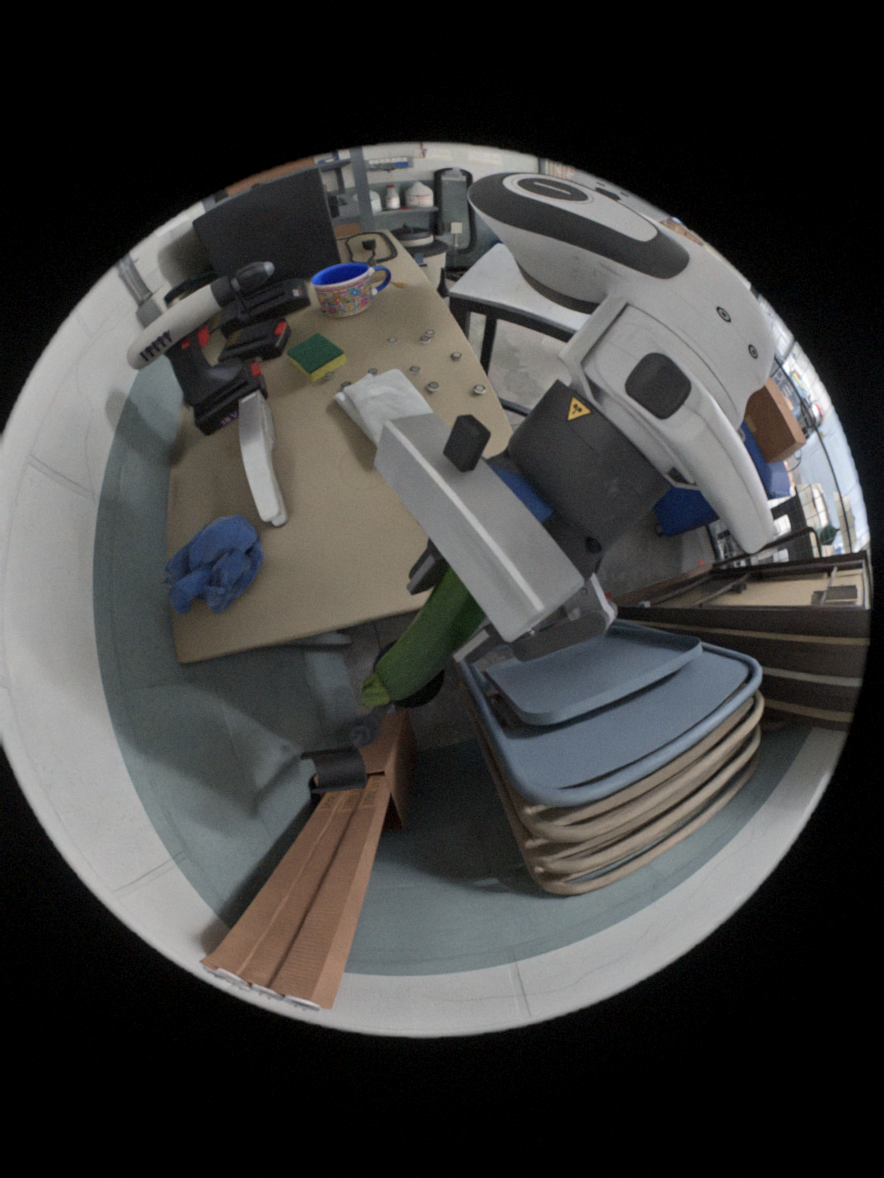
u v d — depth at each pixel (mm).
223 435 405
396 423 123
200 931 109
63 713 133
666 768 337
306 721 751
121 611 273
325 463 391
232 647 364
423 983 138
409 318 426
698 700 374
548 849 327
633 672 512
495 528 108
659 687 472
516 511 114
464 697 1032
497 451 387
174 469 402
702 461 62
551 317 434
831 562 283
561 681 608
